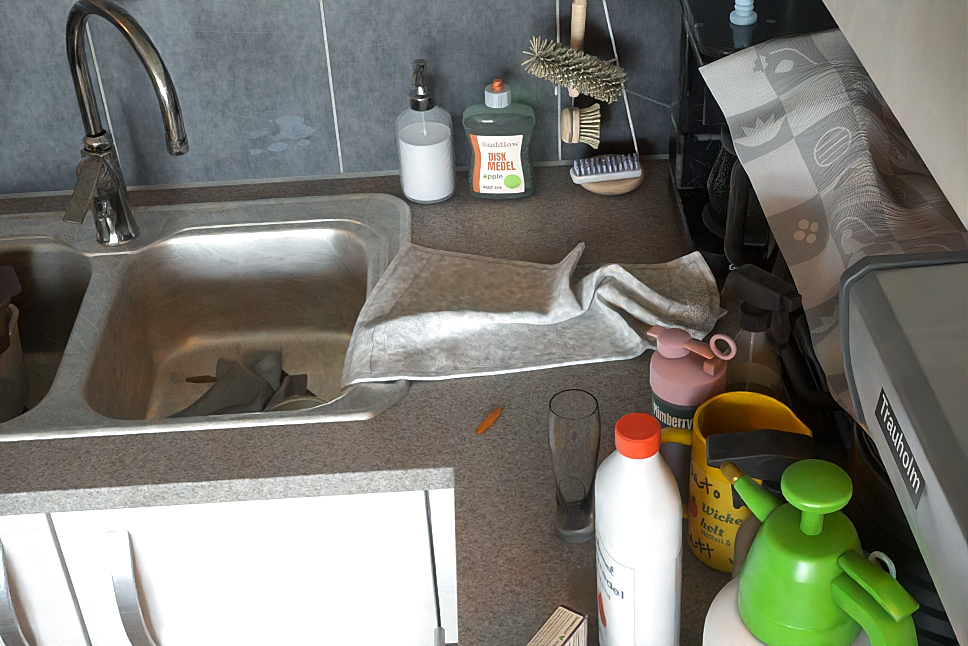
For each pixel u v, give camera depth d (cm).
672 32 177.2
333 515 143.8
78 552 145.6
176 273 178.8
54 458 141.5
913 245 127.3
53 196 187.2
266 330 184.1
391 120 183.2
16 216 182.0
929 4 72.0
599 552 108.0
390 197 181.3
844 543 91.4
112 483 137.8
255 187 186.5
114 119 181.6
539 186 183.0
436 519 144.7
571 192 181.3
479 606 121.9
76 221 163.2
